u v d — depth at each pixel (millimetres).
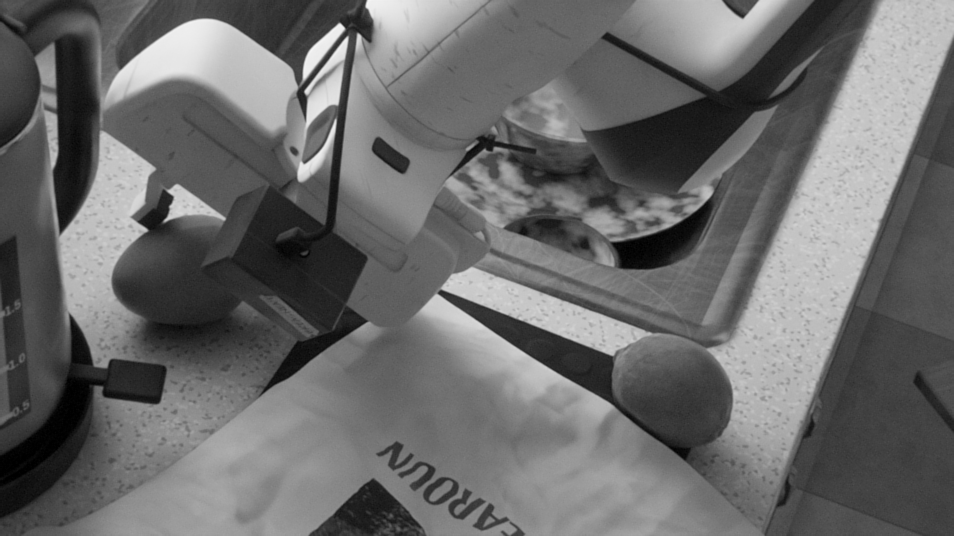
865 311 2772
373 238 1184
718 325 1384
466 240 1289
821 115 1536
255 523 1221
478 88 1172
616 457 1288
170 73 1217
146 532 1197
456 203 1274
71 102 1245
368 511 1234
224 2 1646
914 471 2602
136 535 1193
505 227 1539
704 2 1228
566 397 1308
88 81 1236
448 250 1279
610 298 1387
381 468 1257
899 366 2715
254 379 1308
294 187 1229
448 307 1357
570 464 1285
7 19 1152
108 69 1471
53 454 1220
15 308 1154
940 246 2872
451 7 1150
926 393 1486
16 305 1153
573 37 1148
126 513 1210
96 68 1234
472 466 1274
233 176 1261
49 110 1439
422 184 1191
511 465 1280
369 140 1179
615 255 1535
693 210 1691
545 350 1350
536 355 1346
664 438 1285
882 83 1575
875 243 1465
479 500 1251
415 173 1190
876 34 1612
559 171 1710
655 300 1394
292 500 1233
